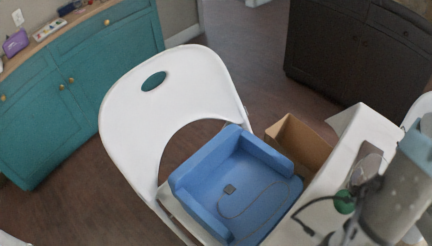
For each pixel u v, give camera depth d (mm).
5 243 433
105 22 1120
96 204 1218
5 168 961
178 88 720
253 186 701
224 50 2137
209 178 736
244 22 2527
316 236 201
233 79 1848
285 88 1747
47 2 1046
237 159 774
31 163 1144
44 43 888
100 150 1479
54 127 1209
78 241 1052
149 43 1499
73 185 1302
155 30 1466
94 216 1166
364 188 175
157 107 691
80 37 1078
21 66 847
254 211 646
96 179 1331
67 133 1314
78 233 1086
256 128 1516
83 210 1188
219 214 651
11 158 993
